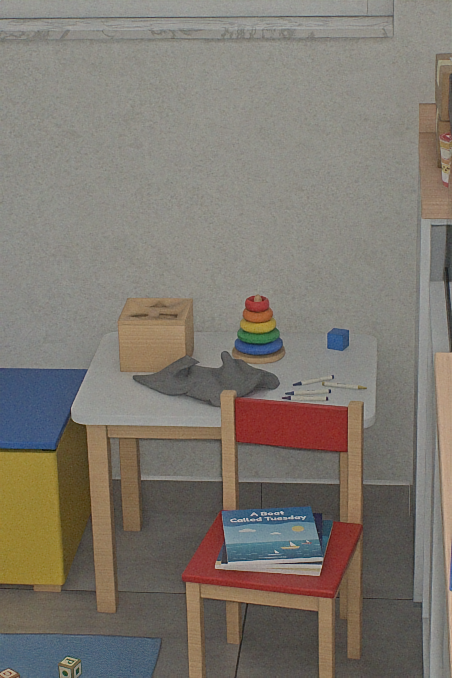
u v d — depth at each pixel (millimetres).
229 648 3361
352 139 3567
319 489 3863
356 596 3260
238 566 3030
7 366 3835
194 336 3688
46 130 3624
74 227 3698
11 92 3601
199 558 3086
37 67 3575
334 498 3868
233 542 3084
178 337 3466
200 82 3554
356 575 3243
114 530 3463
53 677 3269
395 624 3430
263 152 3596
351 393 3373
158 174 3636
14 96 3603
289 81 3535
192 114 3580
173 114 3584
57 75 3578
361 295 3691
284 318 3728
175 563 3690
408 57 3492
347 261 3666
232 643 3376
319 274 3683
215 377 3378
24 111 3613
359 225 3634
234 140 3592
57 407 3596
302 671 3276
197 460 3875
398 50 3489
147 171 3635
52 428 3495
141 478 3899
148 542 3783
